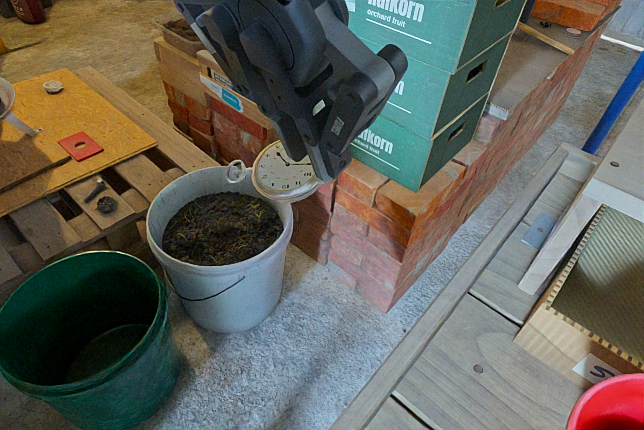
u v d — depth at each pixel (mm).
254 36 158
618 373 322
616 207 314
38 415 1050
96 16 2714
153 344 888
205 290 1040
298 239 1435
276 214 1195
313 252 1411
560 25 1547
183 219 1154
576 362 345
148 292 1087
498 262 447
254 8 157
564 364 355
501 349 377
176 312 1270
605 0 1546
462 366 364
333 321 1280
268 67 166
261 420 1071
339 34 149
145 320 1209
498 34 900
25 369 928
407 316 1306
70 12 2734
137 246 1257
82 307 1099
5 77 2139
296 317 1282
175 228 1147
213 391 1115
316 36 145
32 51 2343
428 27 791
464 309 404
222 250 1085
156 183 1268
